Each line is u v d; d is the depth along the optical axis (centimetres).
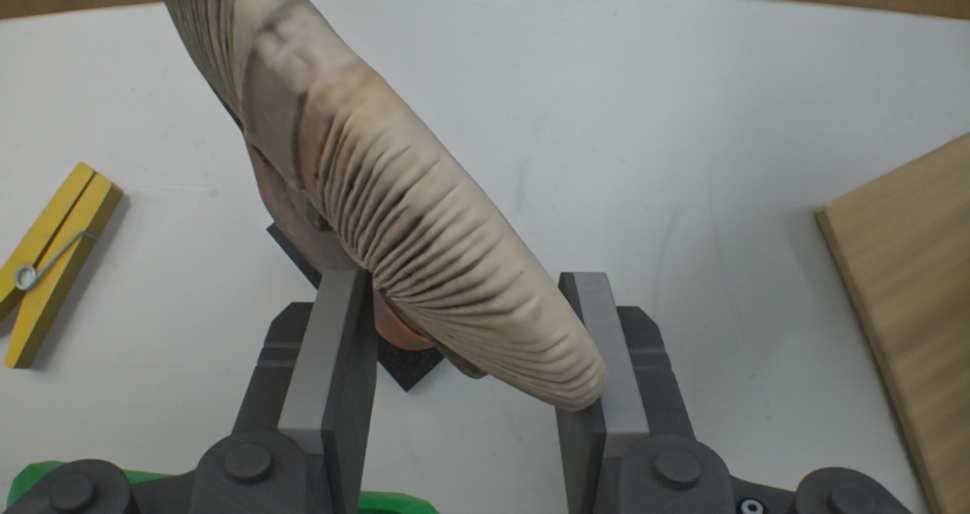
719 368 26.1
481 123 26.6
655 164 27.0
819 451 26.0
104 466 7.3
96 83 25.5
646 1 28.0
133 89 25.6
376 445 24.6
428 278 7.7
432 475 24.6
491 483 24.8
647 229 26.6
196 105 25.7
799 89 28.1
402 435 24.7
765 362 26.3
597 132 26.9
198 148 25.5
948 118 28.7
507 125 26.7
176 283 24.7
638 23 27.8
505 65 27.0
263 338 24.8
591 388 7.6
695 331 26.2
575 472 9.4
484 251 6.9
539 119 26.8
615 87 27.3
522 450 25.0
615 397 8.7
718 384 26.0
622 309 11.0
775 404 26.1
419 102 26.5
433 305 8.1
